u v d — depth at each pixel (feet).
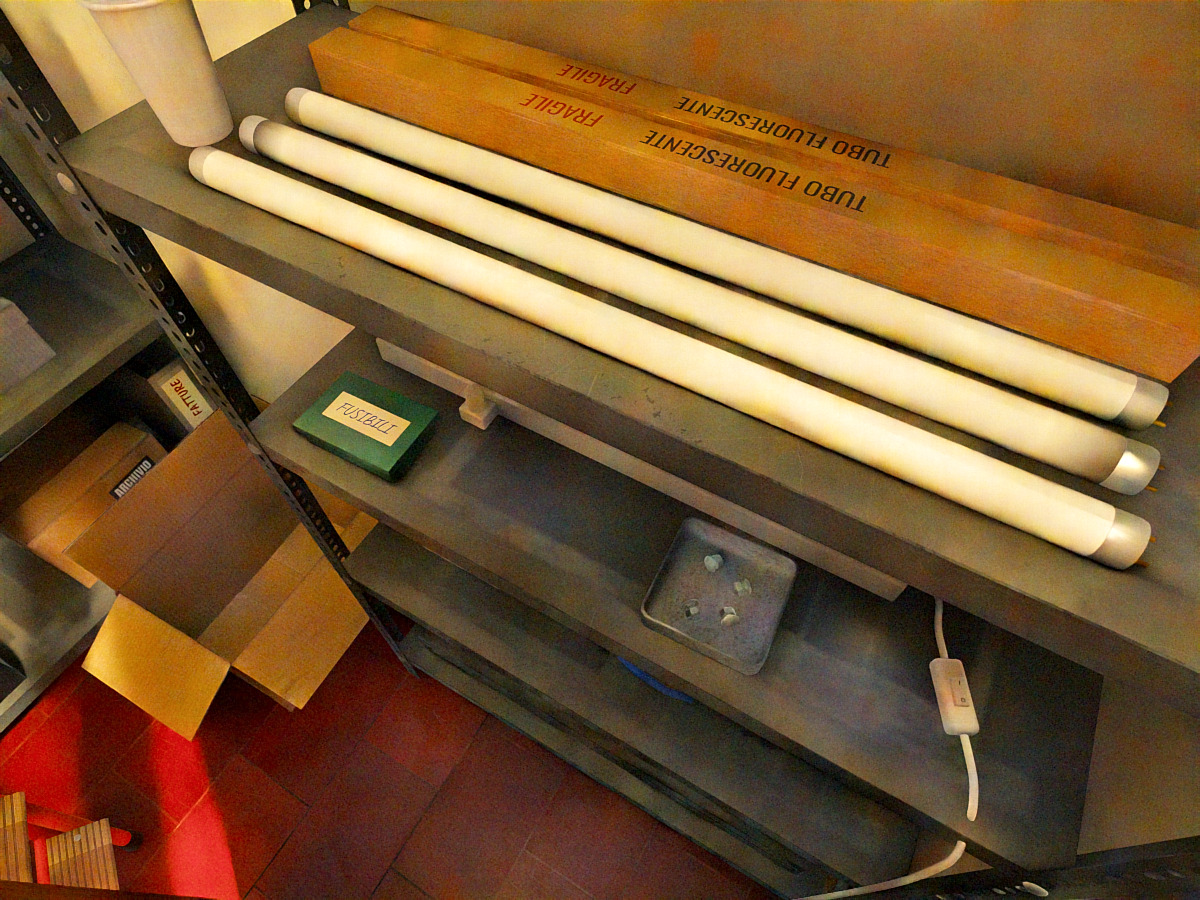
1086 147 1.464
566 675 3.224
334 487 2.455
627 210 1.389
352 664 4.928
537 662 3.259
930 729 1.958
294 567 5.324
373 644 5.012
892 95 1.583
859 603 2.176
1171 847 1.482
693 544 2.285
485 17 1.976
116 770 4.525
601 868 4.208
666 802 4.041
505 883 4.163
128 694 4.057
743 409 1.156
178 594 4.666
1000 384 1.231
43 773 4.515
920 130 1.606
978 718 1.975
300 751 4.593
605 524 2.339
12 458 4.653
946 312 1.219
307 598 4.227
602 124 1.505
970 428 1.128
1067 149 1.484
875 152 1.443
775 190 1.366
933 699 2.006
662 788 3.980
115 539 4.076
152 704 4.010
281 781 4.487
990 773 1.891
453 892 4.136
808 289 1.279
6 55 2.985
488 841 4.291
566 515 2.360
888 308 1.234
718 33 1.680
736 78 1.737
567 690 3.184
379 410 2.482
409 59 1.672
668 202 1.503
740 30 1.649
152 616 4.130
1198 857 1.269
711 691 2.019
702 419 1.185
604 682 3.205
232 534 4.902
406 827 4.335
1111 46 1.325
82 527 4.582
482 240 1.416
